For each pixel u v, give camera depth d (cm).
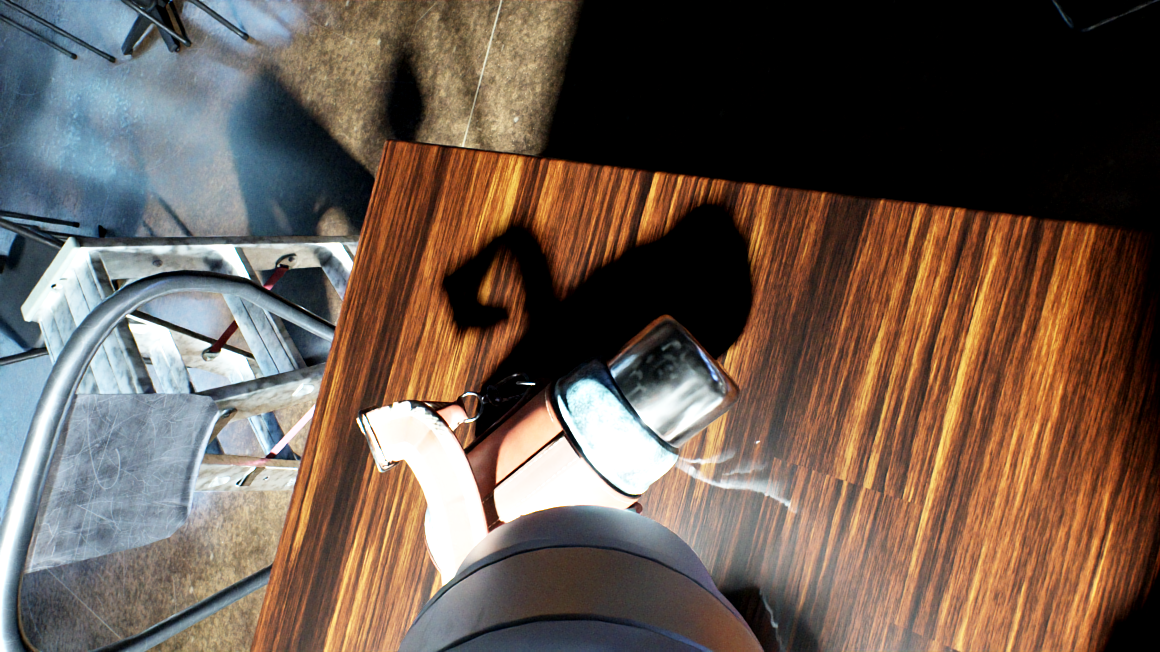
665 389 22.9
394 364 38.3
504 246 35.5
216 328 186.1
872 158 106.6
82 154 239.0
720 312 29.2
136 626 185.9
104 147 231.7
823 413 26.6
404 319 38.4
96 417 50.1
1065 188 93.4
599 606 6.7
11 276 160.0
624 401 23.5
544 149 138.7
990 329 24.2
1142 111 90.3
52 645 205.7
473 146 148.4
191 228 198.7
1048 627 22.3
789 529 26.7
